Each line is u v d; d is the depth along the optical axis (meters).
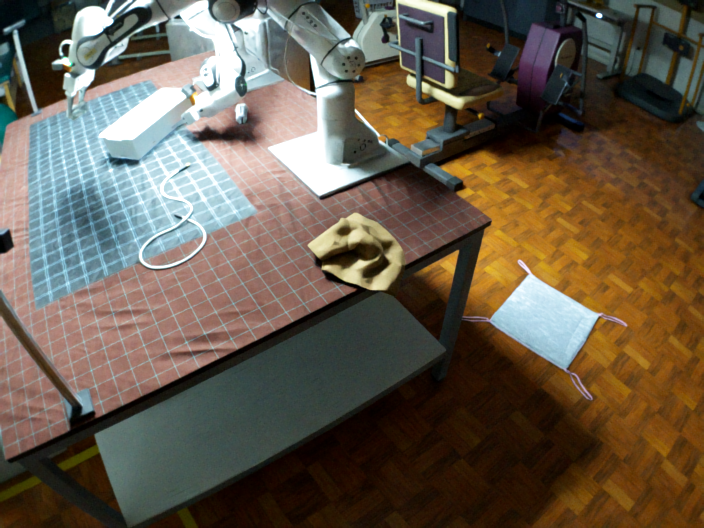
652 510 1.269
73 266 1.060
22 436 0.707
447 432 1.577
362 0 3.600
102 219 1.202
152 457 1.248
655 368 1.730
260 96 1.781
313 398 1.427
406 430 1.587
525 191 2.675
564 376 1.733
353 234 1.045
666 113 3.639
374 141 1.386
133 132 1.548
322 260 1.031
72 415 0.747
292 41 2.784
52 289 1.000
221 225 1.176
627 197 2.674
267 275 1.046
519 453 1.502
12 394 0.774
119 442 1.273
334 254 1.036
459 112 3.451
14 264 1.065
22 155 1.530
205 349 0.892
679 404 1.585
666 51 4.004
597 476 1.406
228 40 1.380
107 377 0.830
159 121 1.482
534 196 2.640
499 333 1.903
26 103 4.063
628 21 4.222
